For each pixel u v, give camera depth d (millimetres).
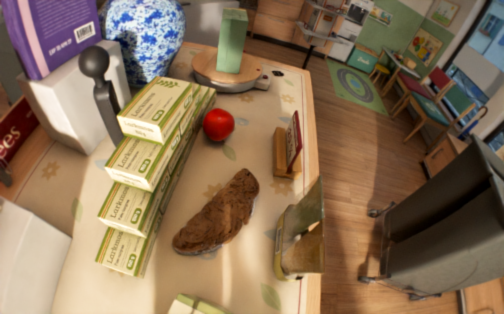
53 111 232
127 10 280
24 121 273
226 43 425
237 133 433
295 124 368
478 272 529
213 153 388
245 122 459
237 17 390
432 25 2113
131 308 206
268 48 2650
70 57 232
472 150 649
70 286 192
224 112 369
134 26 298
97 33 262
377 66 2679
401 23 2473
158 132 222
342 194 1397
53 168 281
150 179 222
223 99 492
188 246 268
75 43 228
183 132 306
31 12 126
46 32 167
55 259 188
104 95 240
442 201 756
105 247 214
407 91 2034
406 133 2192
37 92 204
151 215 243
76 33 220
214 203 315
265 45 2700
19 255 125
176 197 318
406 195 1550
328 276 1030
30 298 127
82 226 247
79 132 276
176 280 246
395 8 2317
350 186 1459
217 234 288
